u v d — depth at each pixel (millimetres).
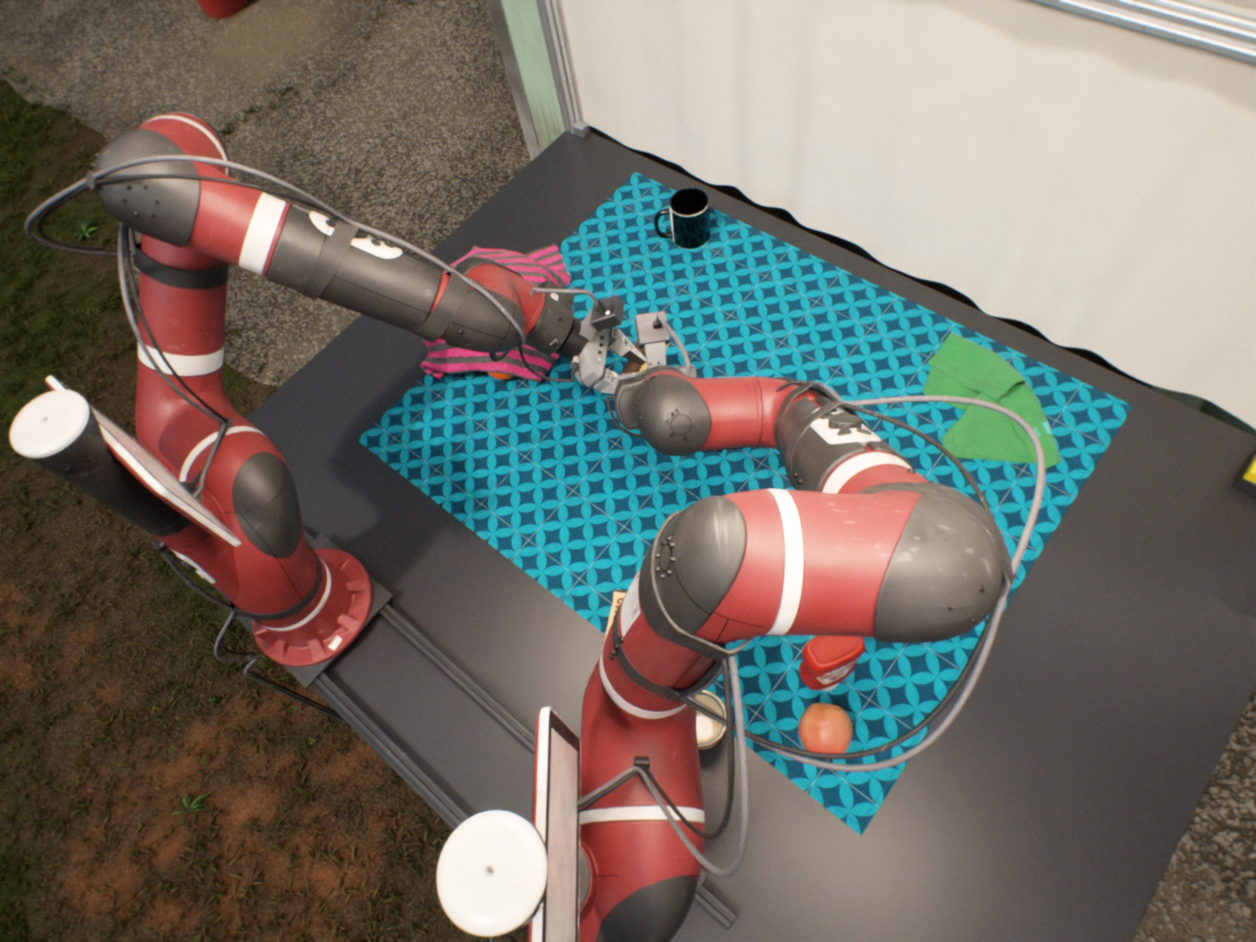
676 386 907
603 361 1201
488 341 1011
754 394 910
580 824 828
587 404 1527
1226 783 1703
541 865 573
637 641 641
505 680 1288
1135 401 1383
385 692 1305
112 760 2046
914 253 1529
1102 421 1372
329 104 3265
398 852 1850
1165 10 939
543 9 1658
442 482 1484
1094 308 1358
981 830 1101
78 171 3266
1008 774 1130
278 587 1153
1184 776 1101
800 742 1185
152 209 830
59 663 2198
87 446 847
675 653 598
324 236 896
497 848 579
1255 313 1193
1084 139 1156
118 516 2411
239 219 858
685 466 1434
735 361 1531
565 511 1422
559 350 1188
